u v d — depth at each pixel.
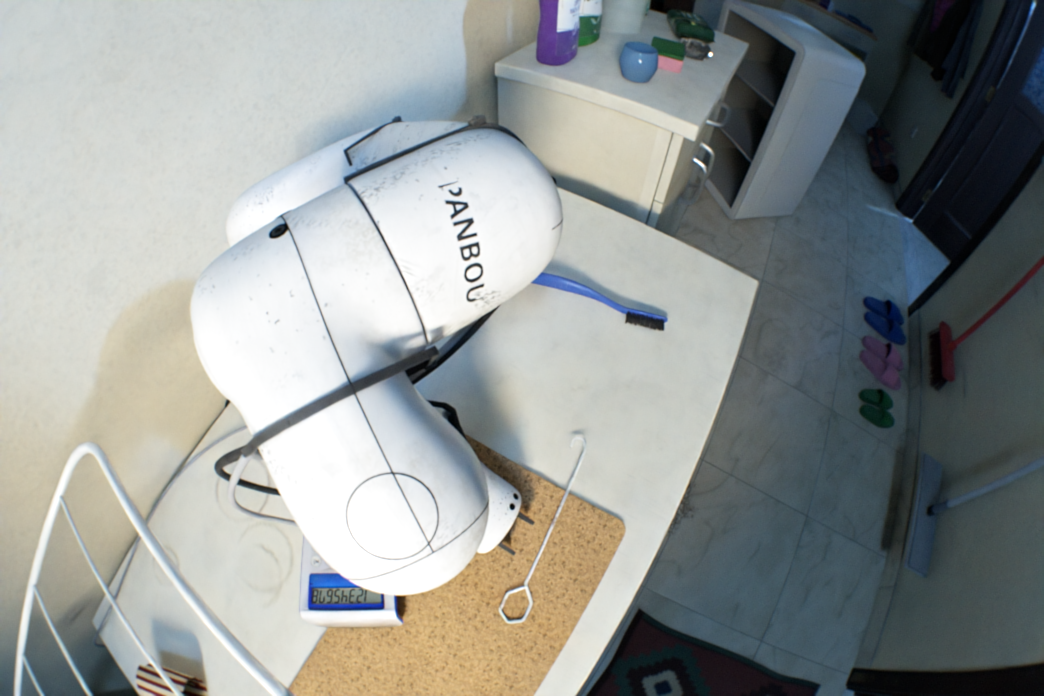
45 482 0.250
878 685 0.688
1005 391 0.741
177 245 0.345
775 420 1.284
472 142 0.164
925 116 1.685
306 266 0.133
